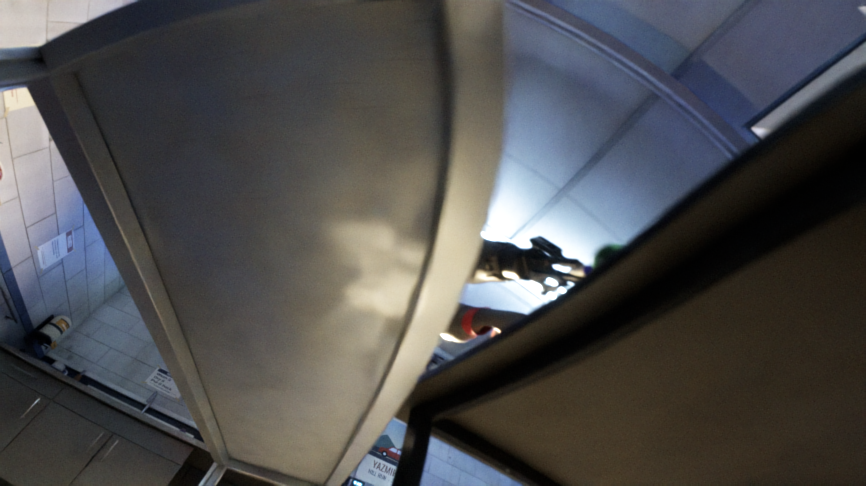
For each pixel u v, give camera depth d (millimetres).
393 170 196
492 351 301
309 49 139
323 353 423
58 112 241
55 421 1732
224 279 398
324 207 257
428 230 222
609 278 153
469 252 188
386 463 2369
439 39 89
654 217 850
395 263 266
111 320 2865
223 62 174
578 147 968
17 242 1494
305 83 167
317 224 275
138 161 299
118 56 195
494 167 129
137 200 348
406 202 213
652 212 841
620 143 708
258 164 250
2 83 183
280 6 106
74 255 2022
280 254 327
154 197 335
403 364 319
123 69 207
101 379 2485
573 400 264
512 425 361
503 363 302
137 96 230
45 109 241
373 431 454
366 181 216
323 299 349
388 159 191
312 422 592
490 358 309
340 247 284
